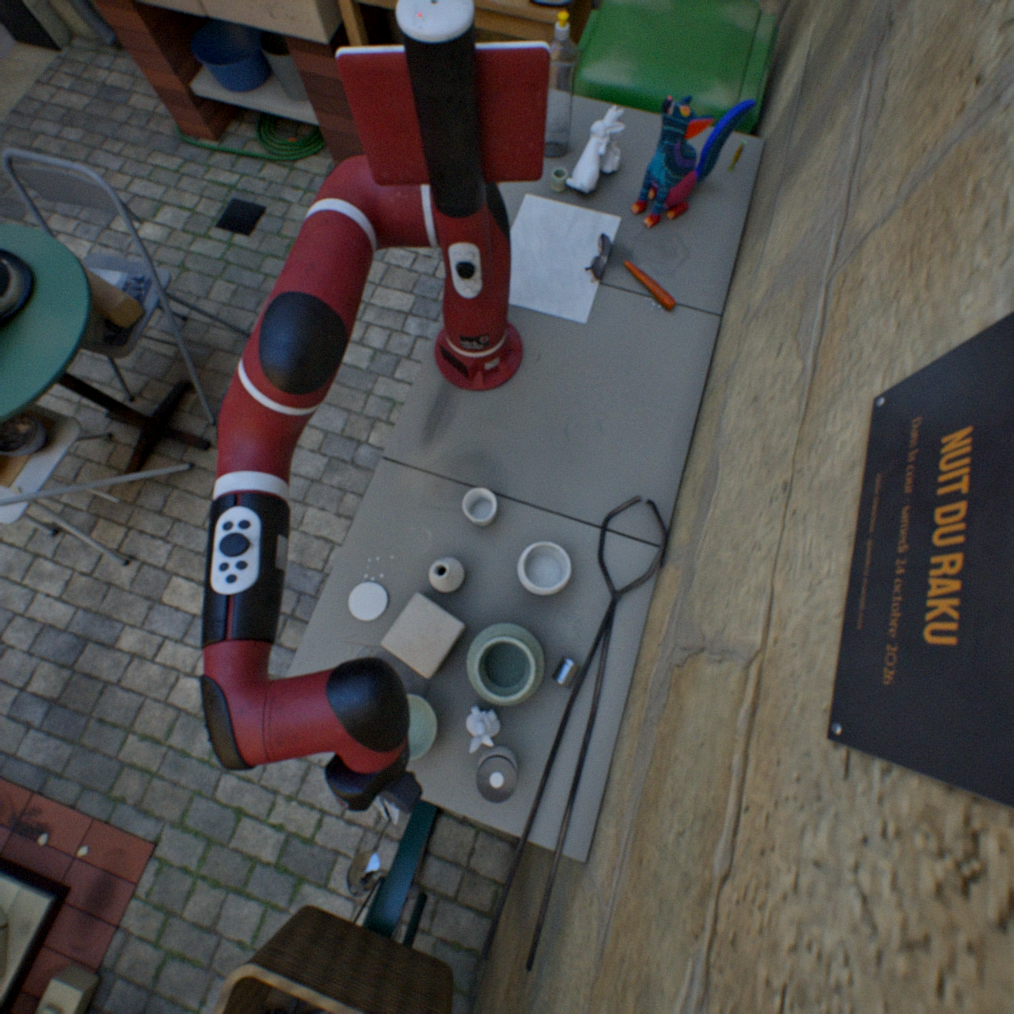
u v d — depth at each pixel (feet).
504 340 3.160
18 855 4.992
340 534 5.927
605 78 4.078
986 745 0.742
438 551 3.037
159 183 7.548
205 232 7.263
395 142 1.973
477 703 2.786
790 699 1.284
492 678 2.793
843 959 0.889
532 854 4.193
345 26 5.831
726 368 2.989
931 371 1.127
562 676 2.701
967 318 1.090
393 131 1.928
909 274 1.370
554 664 2.841
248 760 1.482
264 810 5.100
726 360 3.051
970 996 0.677
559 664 2.759
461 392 3.348
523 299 3.544
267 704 1.507
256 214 7.367
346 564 3.021
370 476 6.137
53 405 6.461
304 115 6.865
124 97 8.060
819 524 1.407
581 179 3.670
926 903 0.776
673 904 1.541
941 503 0.976
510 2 4.712
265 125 7.814
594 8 5.753
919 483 1.052
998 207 1.104
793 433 1.794
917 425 1.116
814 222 2.263
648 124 4.026
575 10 5.827
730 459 2.402
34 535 5.976
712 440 2.782
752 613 1.653
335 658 2.864
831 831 1.010
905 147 1.622
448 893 4.881
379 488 3.158
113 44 8.421
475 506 3.090
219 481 1.860
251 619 1.632
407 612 2.726
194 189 7.485
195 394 6.496
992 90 1.269
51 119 7.947
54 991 4.500
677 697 2.050
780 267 2.553
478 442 3.241
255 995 2.496
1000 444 0.885
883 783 0.919
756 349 2.546
